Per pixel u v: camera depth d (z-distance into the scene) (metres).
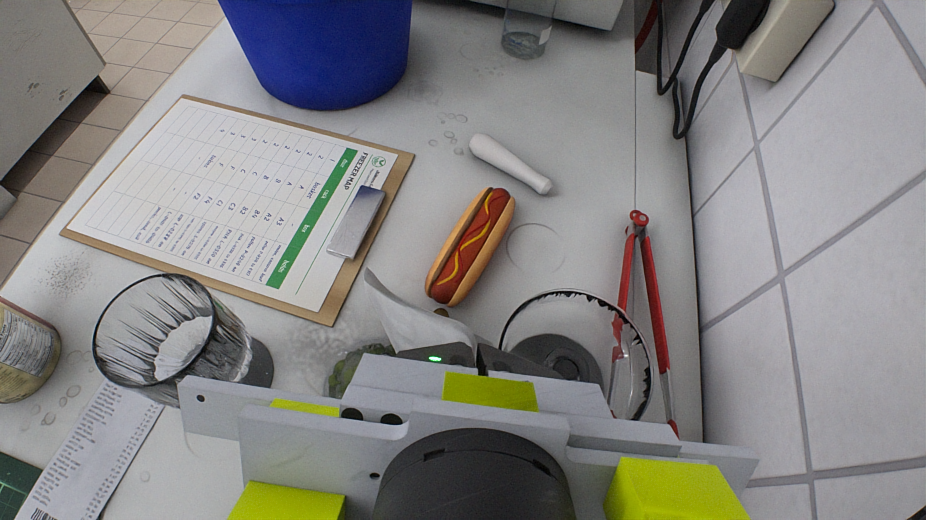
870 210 0.254
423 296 0.417
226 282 0.400
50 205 1.431
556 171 0.513
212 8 2.074
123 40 1.906
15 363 0.308
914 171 0.225
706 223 0.468
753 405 0.324
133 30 1.948
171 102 0.514
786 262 0.324
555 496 0.103
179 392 0.136
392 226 0.453
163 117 0.496
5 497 0.292
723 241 0.425
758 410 0.317
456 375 0.131
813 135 0.320
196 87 0.531
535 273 0.441
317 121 0.518
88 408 0.335
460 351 0.192
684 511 0.102
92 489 0.304
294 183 0.464
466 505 0.091
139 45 1.895
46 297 0.378
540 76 0.599
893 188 0.238
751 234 0.379
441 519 0.089
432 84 0.570
